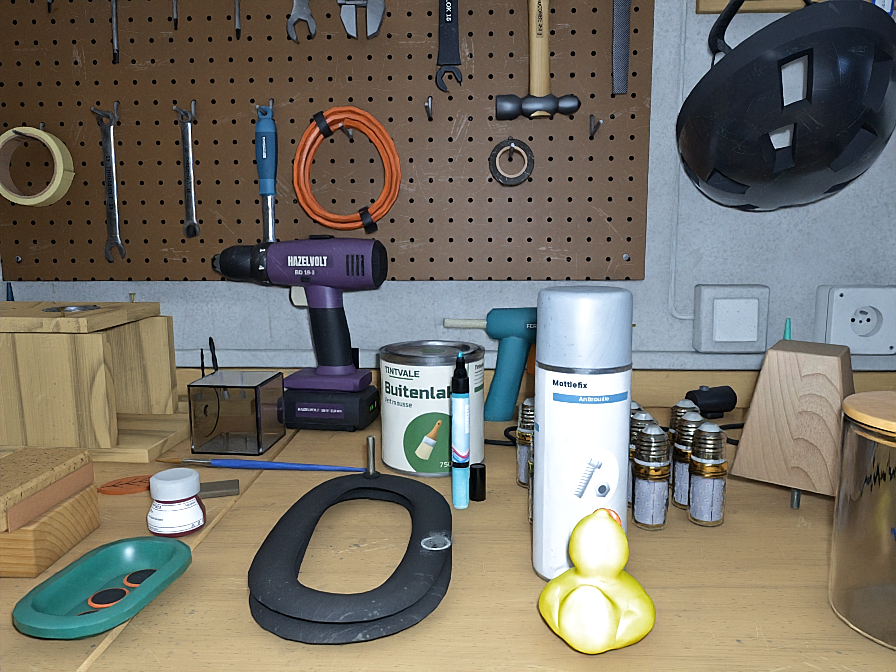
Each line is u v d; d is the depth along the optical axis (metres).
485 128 0.910
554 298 0.462
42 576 0.505
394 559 0.528
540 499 0.490
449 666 0.400
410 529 0.580
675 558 0.527
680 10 0.899
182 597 0.476
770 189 0.769
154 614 0.455
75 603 0.462
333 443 0.808
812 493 0.652
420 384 0.685
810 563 0.518
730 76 0.710
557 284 0.959
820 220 0.929
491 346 0.977
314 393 0.860
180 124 0.930
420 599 0.448
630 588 0.419
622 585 0.419
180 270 0.959
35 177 0.950
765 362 0.588
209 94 0.922
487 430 0.855
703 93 0.745
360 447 0.793
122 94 0.928
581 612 0.395
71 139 0.940
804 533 0.568
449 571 0.491
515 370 0.881
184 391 0.987
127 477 0.691
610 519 0.419
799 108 0.673
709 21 0.899
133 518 0.604
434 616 0.451
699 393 0.890
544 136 0.908
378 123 0.879
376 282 0.836
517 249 0.931
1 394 0.749
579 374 0.458
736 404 0.949
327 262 0.830
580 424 0.463
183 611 0.458
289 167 0.931
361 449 0.786
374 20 0.851
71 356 0.734
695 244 0.942
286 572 0.470
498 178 0.873
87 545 0.554
